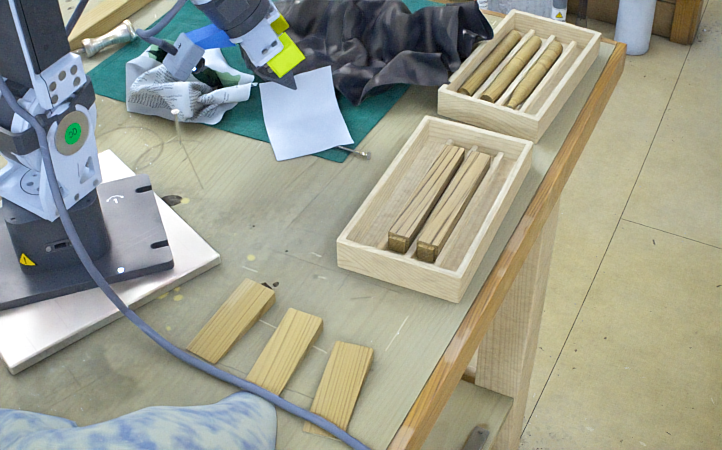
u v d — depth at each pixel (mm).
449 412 1366
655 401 1664
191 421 605
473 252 775
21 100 703
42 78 691
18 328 747
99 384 717
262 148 943
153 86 954
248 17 863
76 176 750
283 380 711
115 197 857
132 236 816
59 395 708
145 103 999
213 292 791
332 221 856
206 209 874
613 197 2109
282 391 709
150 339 752
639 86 2455
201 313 773
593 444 1600
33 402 703
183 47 874
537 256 1196
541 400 1681
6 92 692
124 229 823
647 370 1722
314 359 732
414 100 1000
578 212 2073
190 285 798
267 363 722
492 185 880
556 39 1076
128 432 559
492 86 982
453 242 811
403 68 971
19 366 721
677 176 2160
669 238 1998
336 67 1016
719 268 1921
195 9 1169
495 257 813
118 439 551
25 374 725
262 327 759
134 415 586
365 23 1047
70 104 719
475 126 961
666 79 2480
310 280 799
